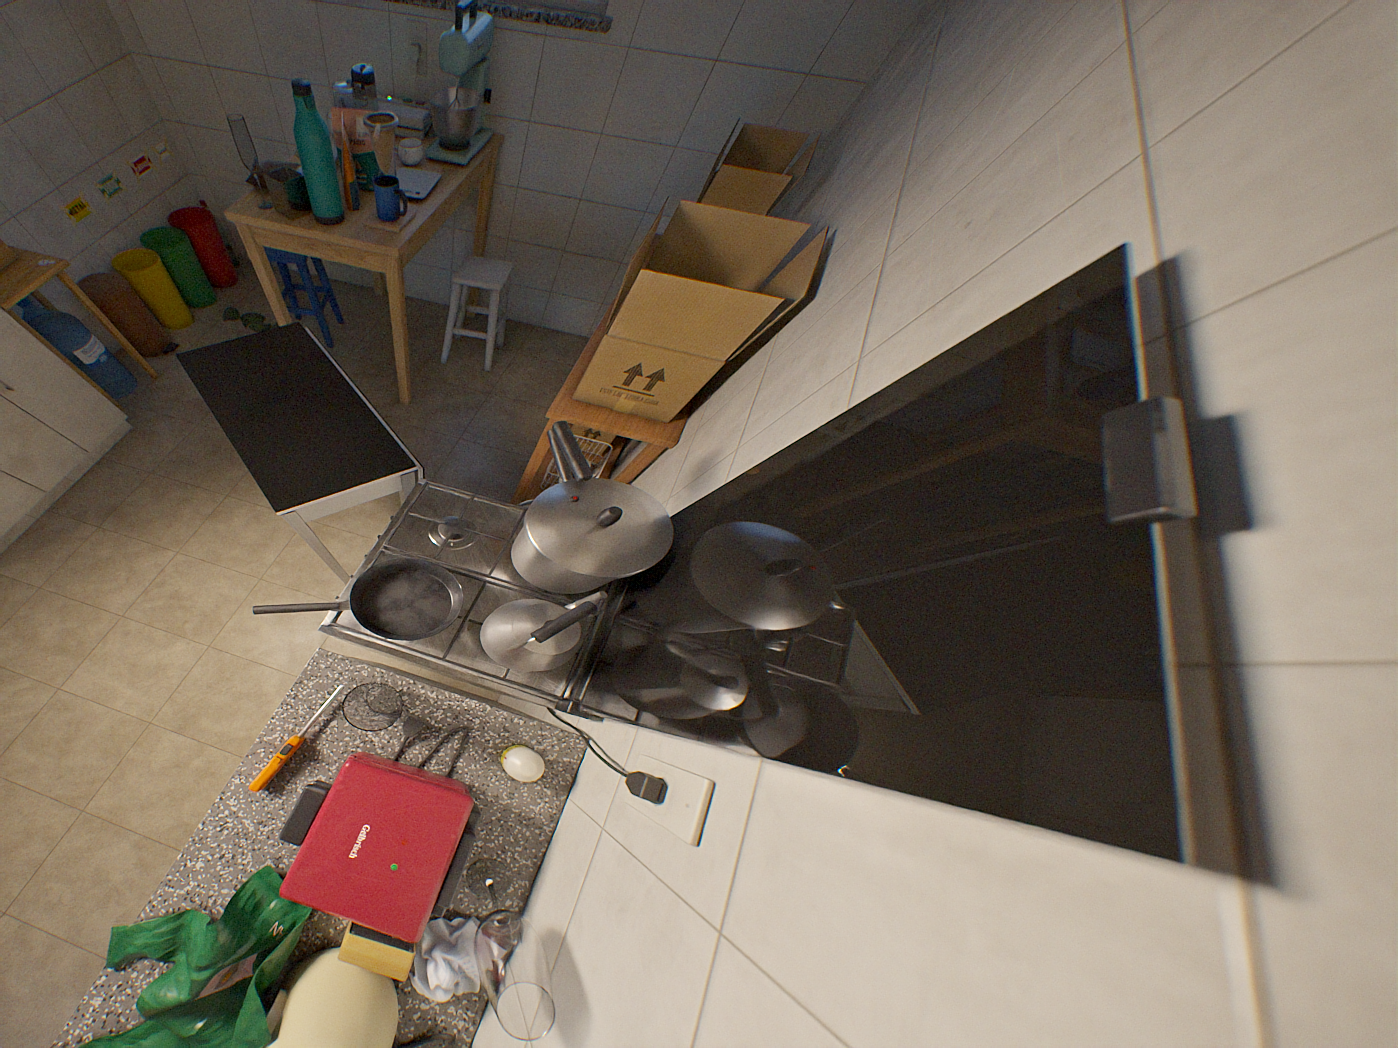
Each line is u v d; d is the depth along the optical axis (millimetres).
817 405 521
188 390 2007
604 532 552
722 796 345
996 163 439
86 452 1731
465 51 1153
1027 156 401
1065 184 342
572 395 1082
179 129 1816
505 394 2007
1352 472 154
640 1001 317
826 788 271
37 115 1470
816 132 1251
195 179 2011
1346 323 173
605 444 1634
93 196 1718
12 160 1470
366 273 2208
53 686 1493
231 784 602
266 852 571
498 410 1970
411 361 2084
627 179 1496
